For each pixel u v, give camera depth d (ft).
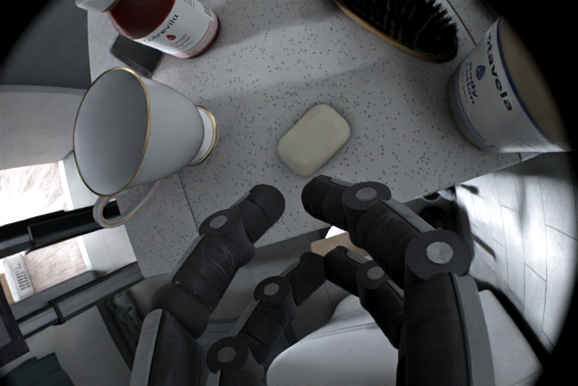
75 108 3.432
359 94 0.629
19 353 1.462
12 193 7.129
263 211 0.351
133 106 0.653
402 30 0.515
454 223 3.009
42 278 6.979
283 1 0.628
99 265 5.366
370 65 0.602
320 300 3.808
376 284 0.337
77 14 2.078
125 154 0.684
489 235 1.831
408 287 0.204
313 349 2.302
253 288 4.120
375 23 0.520
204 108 0.763
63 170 5.345
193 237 0.867
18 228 1.993
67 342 4.230
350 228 0.296
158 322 0.224
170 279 0.275
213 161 0.795
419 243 0.206
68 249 5.828
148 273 0.971
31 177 6.190
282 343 4.100
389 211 0.248
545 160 0.739
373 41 0.582
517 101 0.235
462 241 0.189
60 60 2.727
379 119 0.626
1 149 3.010
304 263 0.411
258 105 0.720
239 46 0.700
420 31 0.498
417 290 0.181
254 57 0.694
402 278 0.216
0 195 7.931
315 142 0.656
